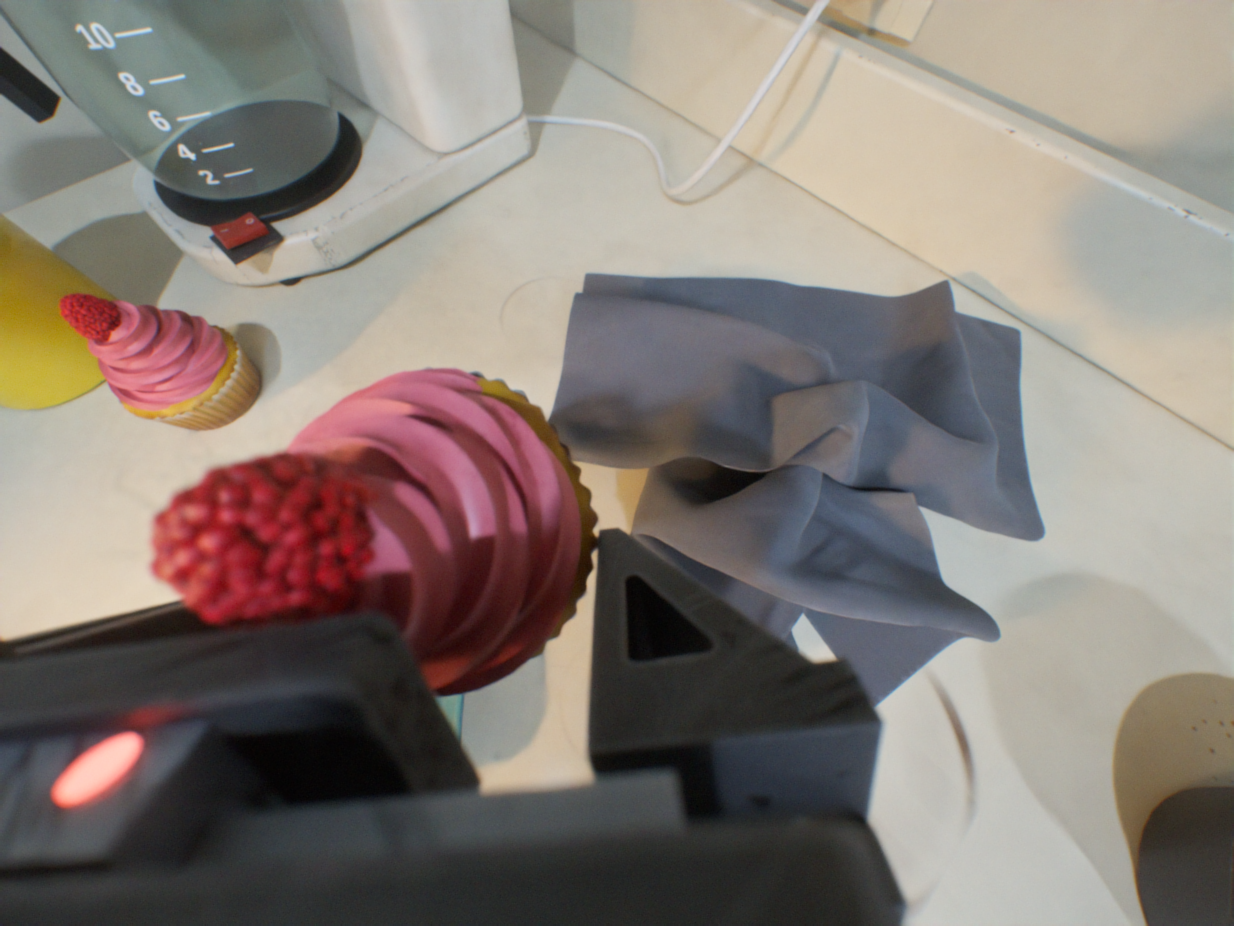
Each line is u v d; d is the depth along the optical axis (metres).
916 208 0.307
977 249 0.296
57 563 0.227
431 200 0.325
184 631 0.071
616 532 0.086
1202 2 0.200
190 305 0.300
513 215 0.342
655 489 0.221
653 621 0.075
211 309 0.299
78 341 0.254
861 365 0.286
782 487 0.201
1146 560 0.237
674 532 0.205
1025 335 0.300
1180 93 0.220
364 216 0.297
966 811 0.190
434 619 0.056
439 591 0.055
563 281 0.314
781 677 0.051
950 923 0.175
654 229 0.337
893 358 0.287
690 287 0.308
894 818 0.189
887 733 0.202
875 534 0.237
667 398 0.269
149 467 0.250
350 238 0.299
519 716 0.202
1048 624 0.222
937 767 0.196
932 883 0.180
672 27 0.351
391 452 0.058
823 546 0.221
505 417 0.076
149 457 0.253
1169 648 0.218
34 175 0.367
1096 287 0.264
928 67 0.282
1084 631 0.221
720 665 0.054
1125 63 0.226
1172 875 0.168
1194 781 0.195
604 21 0.392
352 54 0.300
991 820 0.189
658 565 0.075
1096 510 0.248
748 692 0.050
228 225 0.272
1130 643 0.219
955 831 0.187
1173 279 0.238
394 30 0.251
